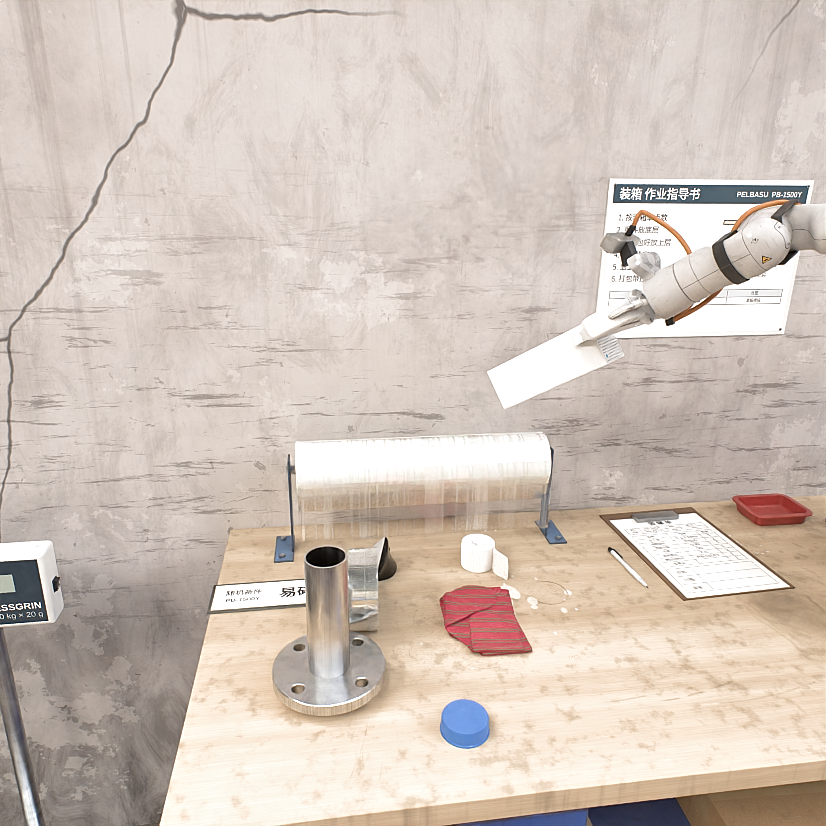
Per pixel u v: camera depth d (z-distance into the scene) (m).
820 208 0.896
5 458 1.315
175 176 1.198
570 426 1.475
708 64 1.271
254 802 0.801
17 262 1.206
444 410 1.419
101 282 1.237
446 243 1.306
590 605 1.184
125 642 1.485
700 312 1.429
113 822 1.638
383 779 0.833
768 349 1.485
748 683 1.004
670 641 1.093
